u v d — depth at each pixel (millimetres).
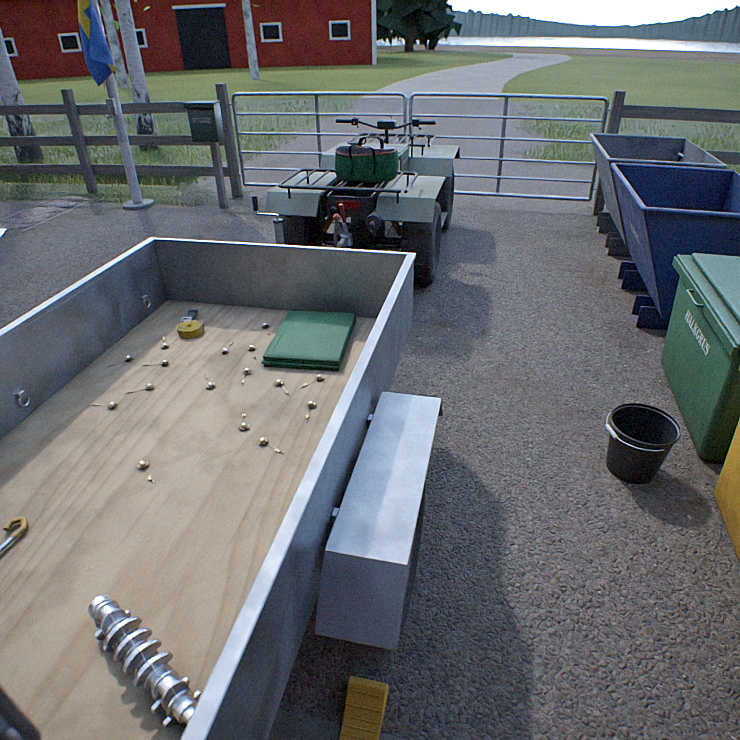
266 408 1931
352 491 1406
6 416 1820
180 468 1674
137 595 1293
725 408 2174
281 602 1038
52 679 1115
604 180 4637
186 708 1001
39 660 1151
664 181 3763
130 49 8015
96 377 2120
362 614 1219
